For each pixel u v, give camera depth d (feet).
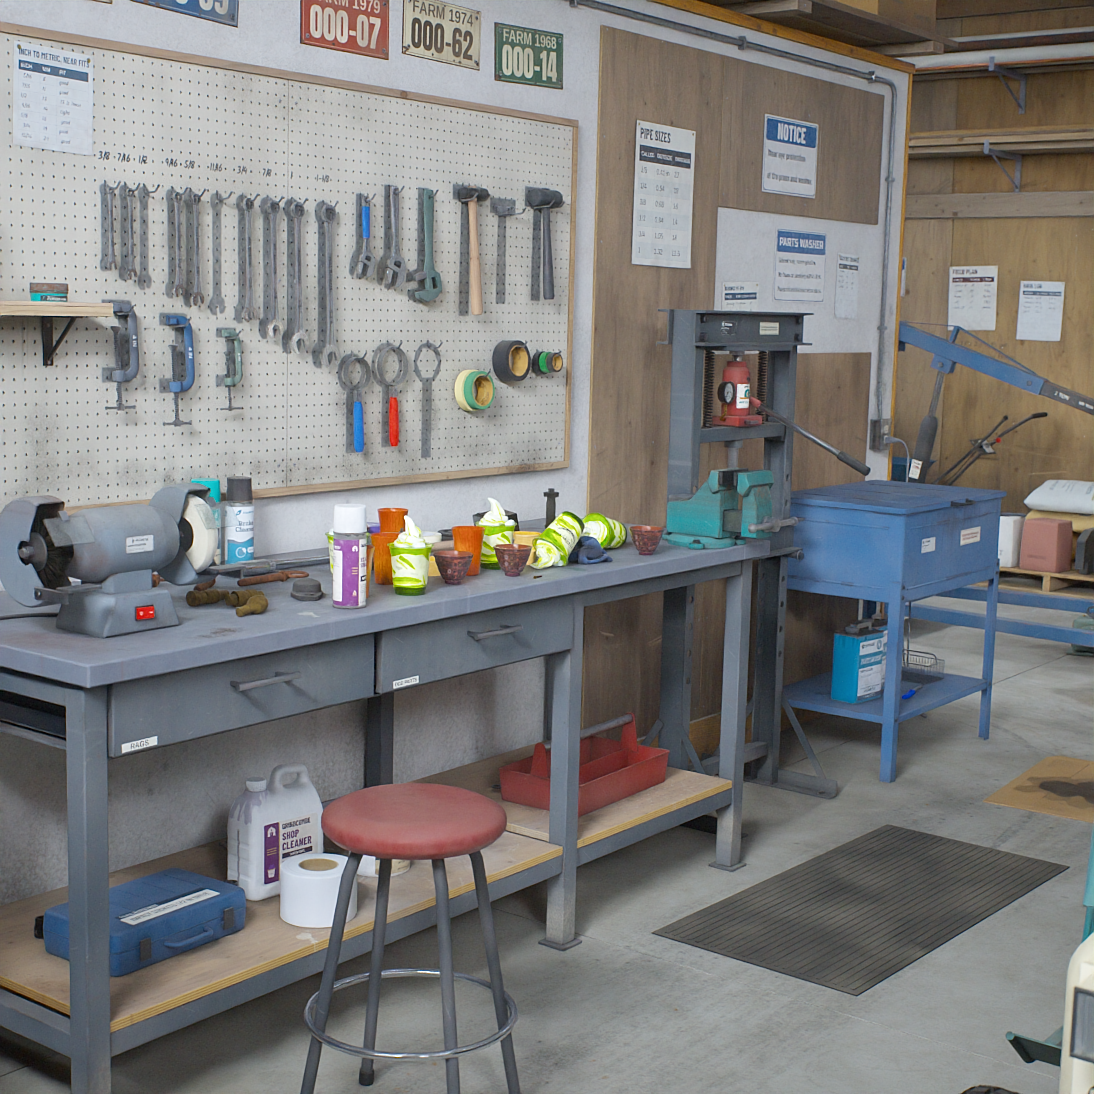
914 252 35.993
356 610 10.883
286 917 11.247
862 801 17.287
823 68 19.276
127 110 11.641
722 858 15.092
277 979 10.681
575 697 12.898
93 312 11.094
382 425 13.987
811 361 19.700
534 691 16.161
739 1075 11.013
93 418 11.683
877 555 17.831
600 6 15.766
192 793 12.866
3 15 10.899
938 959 13.087
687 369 15.800
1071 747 19.684
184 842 12.854
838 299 20.097
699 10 17.105
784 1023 11.837
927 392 36.111
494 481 15.353
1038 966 12.996
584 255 16.072
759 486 13.981
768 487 14.091
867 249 20.571
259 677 10.219
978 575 19.292
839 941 13.375
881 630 18.781
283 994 12.117
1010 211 34.529
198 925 10.750
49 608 10.685
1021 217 34.528
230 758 13.138
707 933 13.476
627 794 14.333
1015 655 24.983
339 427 13.592
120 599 9.844
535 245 15.338
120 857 12.378
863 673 18.507
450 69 14.315
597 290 16.244
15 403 11.176
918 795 17.554
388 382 13.850
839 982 12.545
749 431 16.683
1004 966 12.979
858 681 18.459
